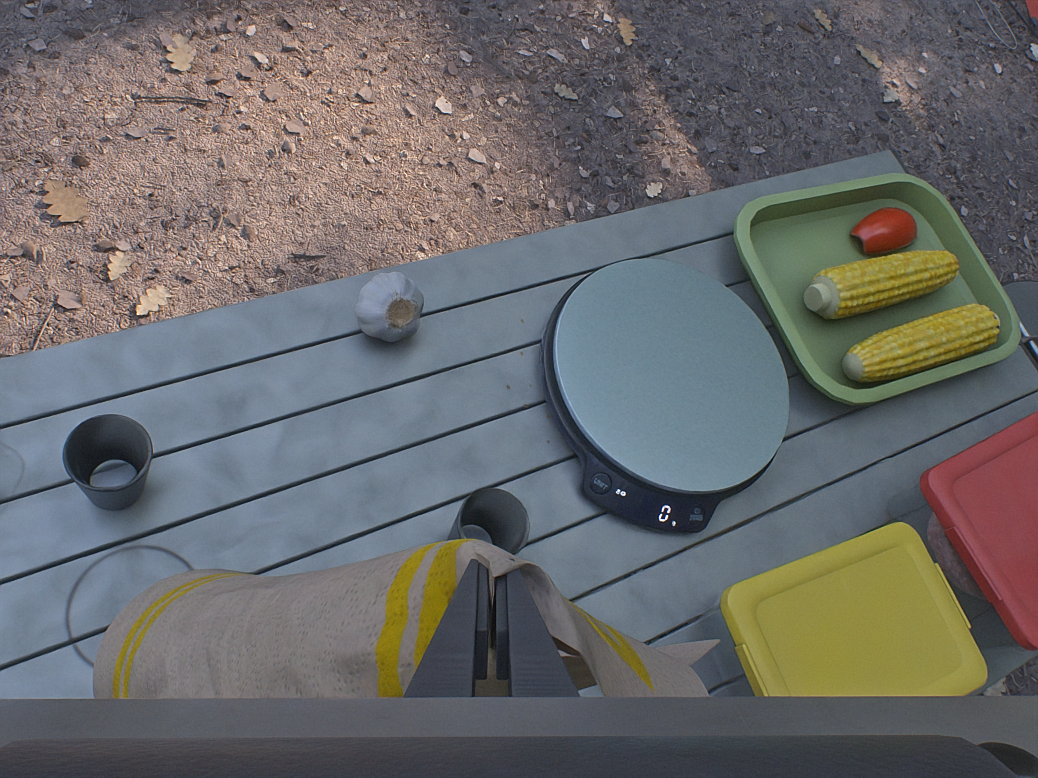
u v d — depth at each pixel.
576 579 0.645
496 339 0.708
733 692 0.645
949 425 0.817
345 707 0.091
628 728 0.088
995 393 0.852
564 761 0.056
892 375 0.784
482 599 0.162
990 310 0.876
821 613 0.626
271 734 0.086
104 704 0.092
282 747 0.058
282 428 0.624
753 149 2.084
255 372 0.636
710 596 0.671
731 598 0.608
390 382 0.665
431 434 0.657
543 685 0.126
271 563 0.585
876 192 0.891
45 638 0.528
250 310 0.654
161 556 0.566
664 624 0.651
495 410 0.681
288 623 0.259
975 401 0.840
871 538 0.663
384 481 0.631
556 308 0.712
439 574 0.194
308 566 0.591
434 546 0.210
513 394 0.692
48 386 0.588
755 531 0.707
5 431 0.568
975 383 0.850
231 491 0.596
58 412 0.586
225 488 0.595
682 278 0.748
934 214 0.906
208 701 0.092
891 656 0.629
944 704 0.093
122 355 0.611
